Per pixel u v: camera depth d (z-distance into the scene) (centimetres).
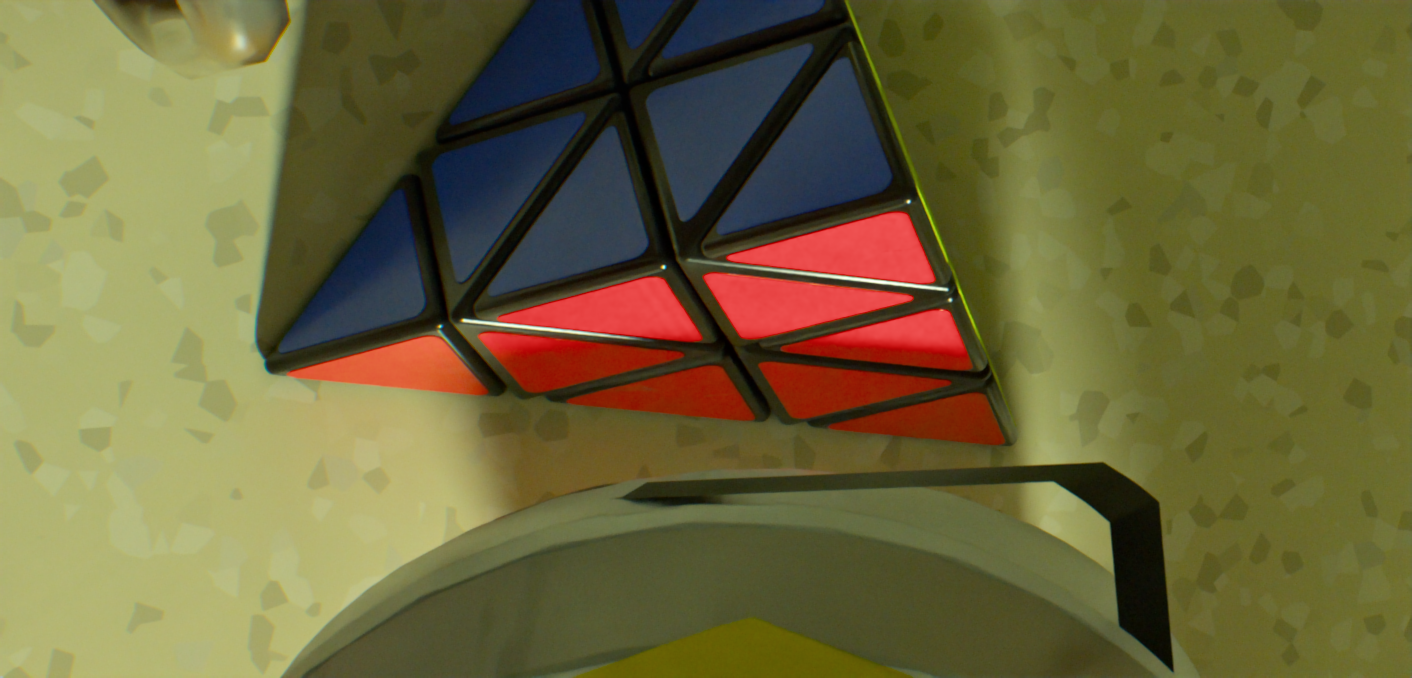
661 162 41.8
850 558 21.2
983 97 48.3
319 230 44.5
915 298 42.1
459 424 45.4
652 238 41.0
